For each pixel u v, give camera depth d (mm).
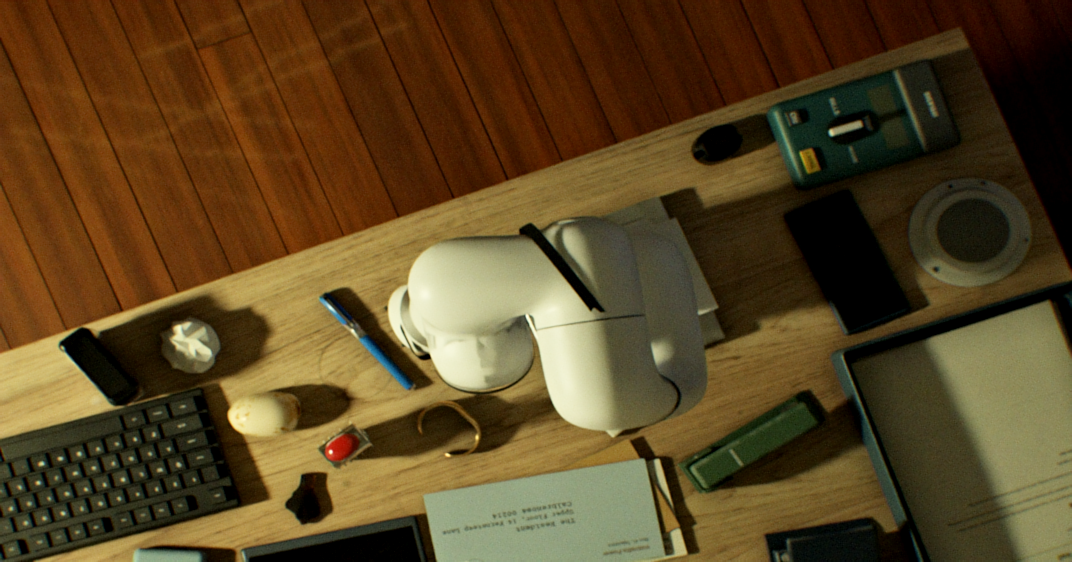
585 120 2468
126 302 2440
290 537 1697
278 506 1697
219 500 1670
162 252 2443
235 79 2451
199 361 1663
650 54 2473
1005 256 1716
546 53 2467
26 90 2440
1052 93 2493
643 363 1234
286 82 2453
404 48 2460
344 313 1691
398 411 1703
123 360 1655
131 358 1694
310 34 2456
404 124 2459
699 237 1716
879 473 1699
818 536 1648
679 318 1416
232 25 2452
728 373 1715
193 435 1675
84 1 2445
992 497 1713
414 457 1702
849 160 1686
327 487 1699
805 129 1685
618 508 1700
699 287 1622
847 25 2484
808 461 1717
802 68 2480
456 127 2461
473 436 1705
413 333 1520
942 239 1711
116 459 1671
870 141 1687
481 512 1696
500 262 1224
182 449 1673
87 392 1692
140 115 2445
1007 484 1714
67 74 2442
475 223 1708
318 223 2452
